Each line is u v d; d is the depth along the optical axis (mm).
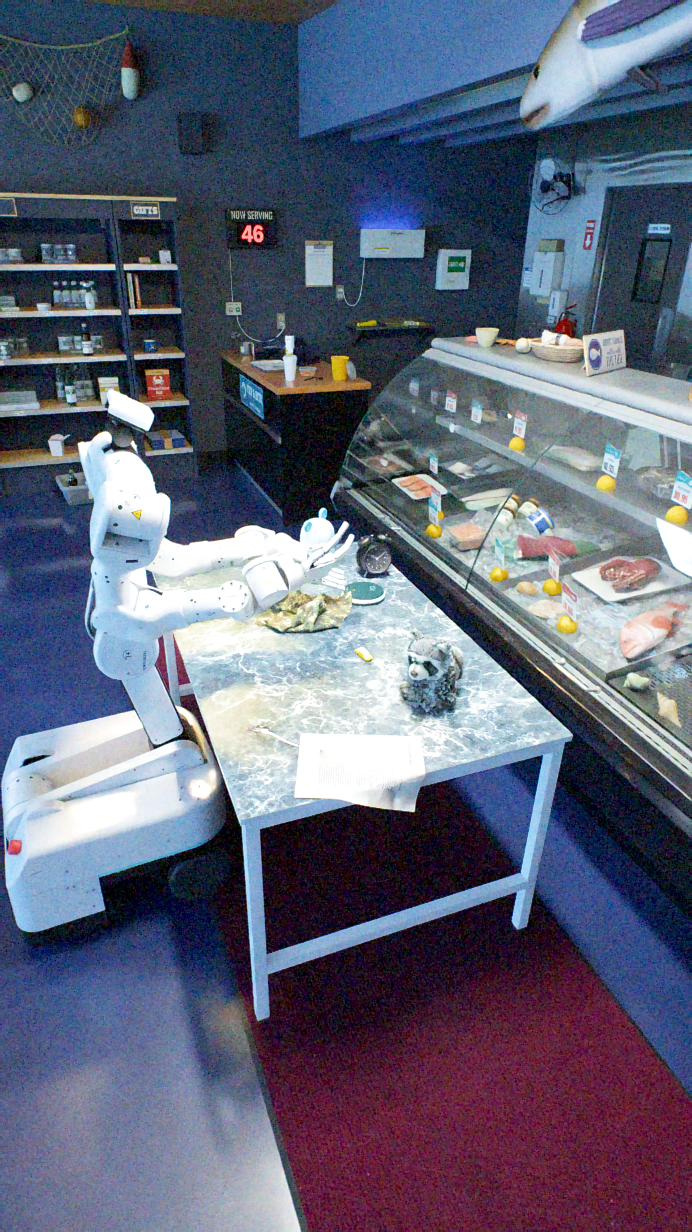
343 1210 1428
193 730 2218
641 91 3293
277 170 5206
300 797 1472
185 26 4642
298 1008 1798
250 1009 1794
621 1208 1437
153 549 1528
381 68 3886
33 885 1794
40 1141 1534
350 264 5690
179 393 5582
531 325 5950
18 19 4337
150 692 1923
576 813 2425
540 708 1764
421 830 2338
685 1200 1451
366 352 6063
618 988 1864
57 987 1846
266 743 1630
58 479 5078
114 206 4628
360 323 5744
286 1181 1476
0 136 4554
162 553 1913
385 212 5609
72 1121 1570
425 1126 1564
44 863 1779
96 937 1977
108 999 1819
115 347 5334
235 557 1979
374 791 1506
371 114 4078
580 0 2180
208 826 1965
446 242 5888
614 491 2505
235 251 5347
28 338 5103
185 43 4681
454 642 2043
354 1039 1731
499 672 1907
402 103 3739
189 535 4578
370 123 4950
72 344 5039
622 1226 1411
